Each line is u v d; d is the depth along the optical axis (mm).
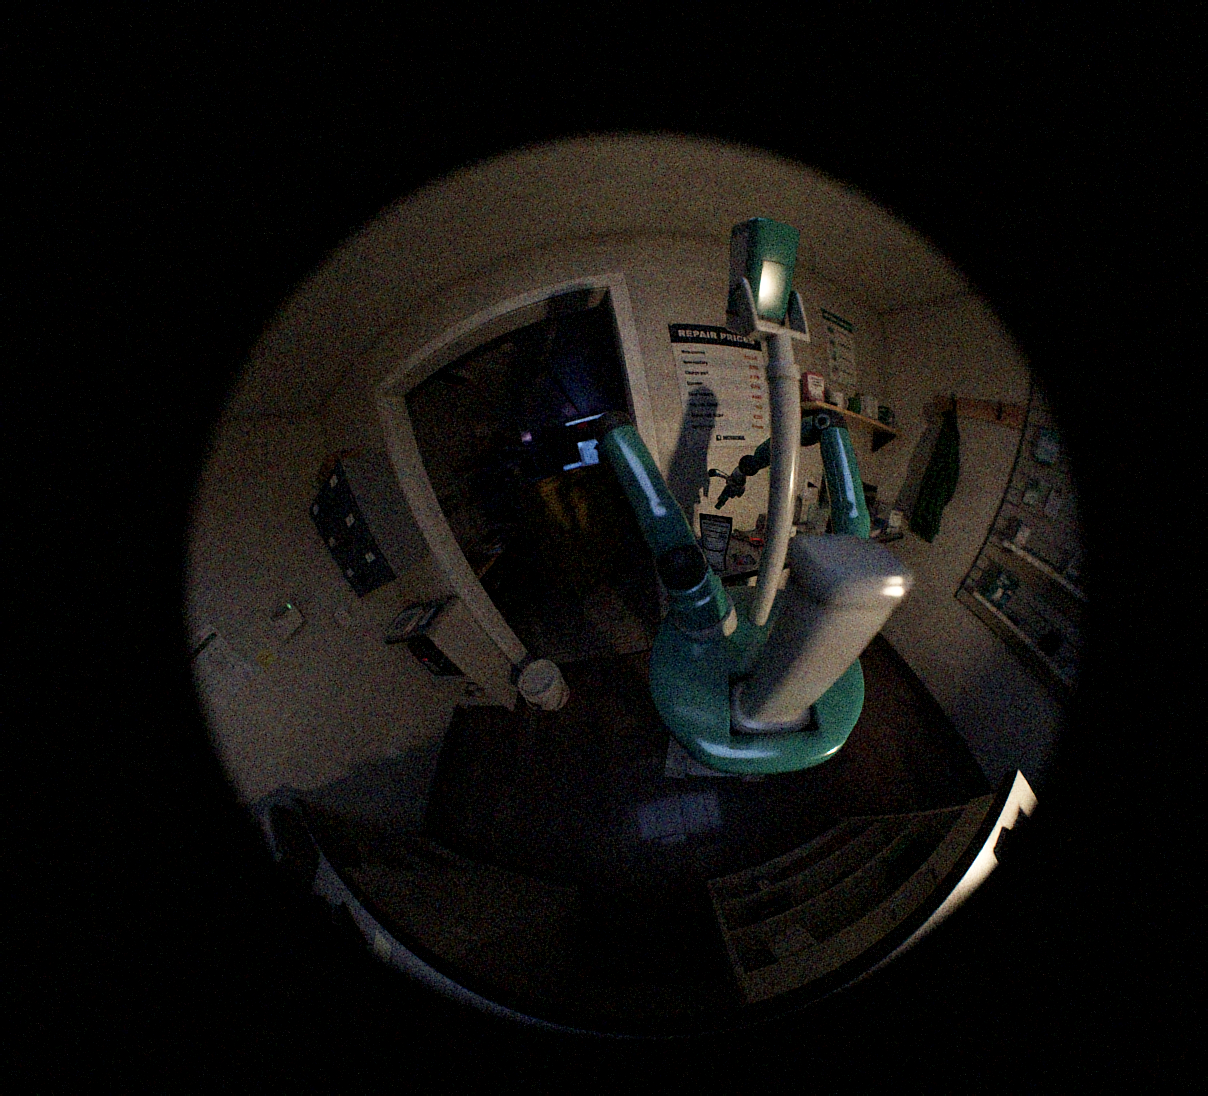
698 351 516
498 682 1225
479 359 769
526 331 687
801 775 649
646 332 465
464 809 626
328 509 311
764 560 378
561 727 1165
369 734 434
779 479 276
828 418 266
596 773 909
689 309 396
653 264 252
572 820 679
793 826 451
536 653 1731
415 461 625
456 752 956
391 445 478
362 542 474
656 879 397
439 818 518
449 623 930
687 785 794
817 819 424
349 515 389
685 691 378
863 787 423
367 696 521
